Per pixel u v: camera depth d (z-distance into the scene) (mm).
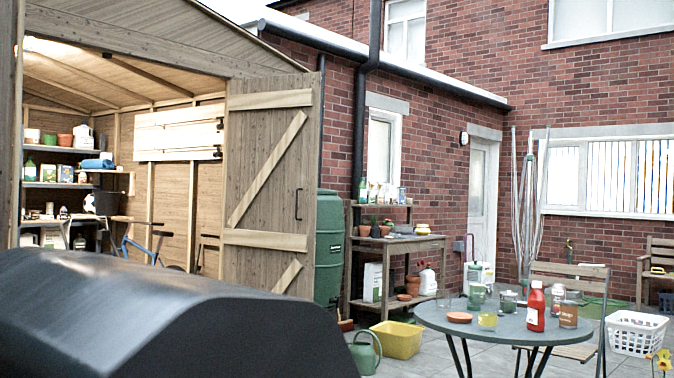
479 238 7623
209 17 2945
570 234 7113
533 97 7488
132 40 2606
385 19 9327
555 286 2451
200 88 4299
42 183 5056
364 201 4873
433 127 6282
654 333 4210
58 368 590
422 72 5952
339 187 4997
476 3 8104
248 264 2950
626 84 6709
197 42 2890
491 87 7910
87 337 616
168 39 2755
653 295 6456
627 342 4315
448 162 6579
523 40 7604
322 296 3967
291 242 2775
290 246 2778
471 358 4096
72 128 5679
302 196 2769
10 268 916
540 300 2159
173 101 4686
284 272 2820
